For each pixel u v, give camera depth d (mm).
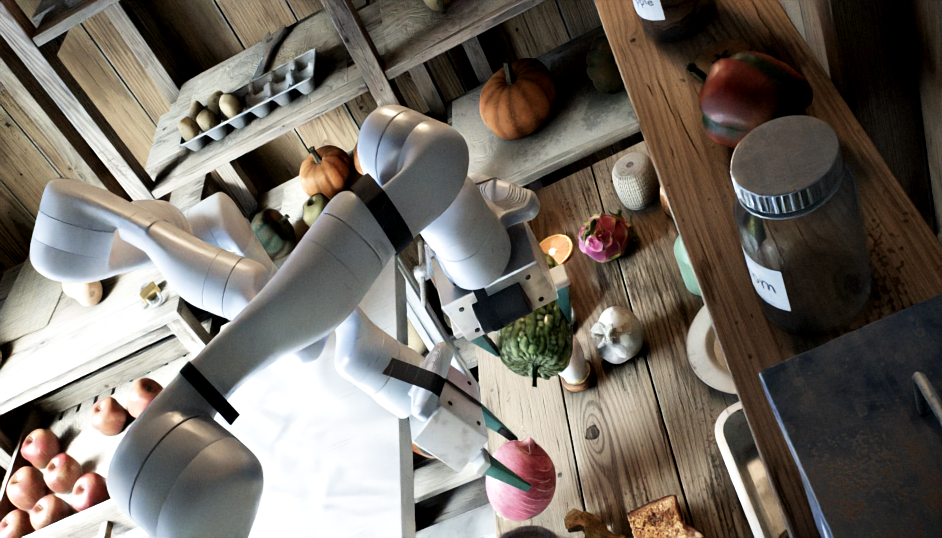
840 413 465
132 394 1974
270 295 751
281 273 762
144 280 1980
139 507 690
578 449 1352
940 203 866
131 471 691
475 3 1673
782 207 596
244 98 1769
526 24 2124
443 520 2511
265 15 2057
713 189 805
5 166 2226
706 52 927
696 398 1319
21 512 1909
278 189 2217
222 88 1929
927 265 661
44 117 2088
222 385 749
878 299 661
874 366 474
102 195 1114
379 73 1658
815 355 493
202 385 731
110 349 1891
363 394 1568
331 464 1495
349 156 2167
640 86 947
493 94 1872
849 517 430
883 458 441
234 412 742
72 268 1104
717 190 802
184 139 1775
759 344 681
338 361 1116
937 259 660
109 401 2014
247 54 1987
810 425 468
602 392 1400
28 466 1997
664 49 970
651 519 1169
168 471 683
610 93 1857
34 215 2315
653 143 880
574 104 1902
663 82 935
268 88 1750
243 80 1908
